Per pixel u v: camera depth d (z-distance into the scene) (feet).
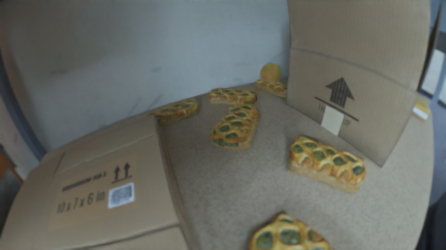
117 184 0.561
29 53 0.651
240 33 1.689
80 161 0.699
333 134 0.972
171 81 1.717
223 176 0.801
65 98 1.183
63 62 0.980
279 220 0.504
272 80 1.516
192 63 1.699
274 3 1.559
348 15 0.495
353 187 0.574
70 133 1.403
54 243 0.293
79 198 0.489
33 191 0.487
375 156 0.680
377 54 0.473
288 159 0.829
